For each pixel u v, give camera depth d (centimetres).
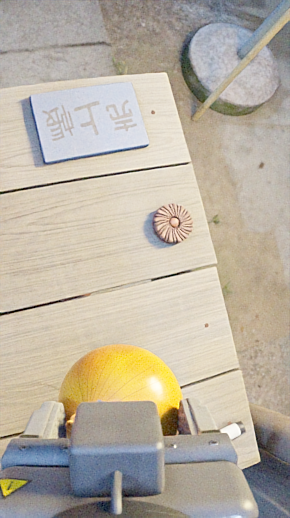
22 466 15.0
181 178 51.7
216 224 132.3
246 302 132.0
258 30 114.0
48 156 46.2
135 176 50.0
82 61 126.6
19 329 44.3
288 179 142.5
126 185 49.6
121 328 47.4
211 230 131.6
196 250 51.1
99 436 13.3
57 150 46.5
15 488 13.1
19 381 43.6
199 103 136.3
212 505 12.4
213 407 49.3
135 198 49.7
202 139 134.8
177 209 49.4
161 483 13.0
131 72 130.8
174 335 49.0
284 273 137.3
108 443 12.9
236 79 126.4
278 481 49.9
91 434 13.4
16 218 45.6
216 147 135.9
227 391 50.0
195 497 12.8
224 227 133.0
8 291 44.4
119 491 11.7
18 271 45.0
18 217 45.6
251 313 132.0
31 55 122.1
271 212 138.7
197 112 130.3
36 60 122.4
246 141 139.5
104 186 48.8
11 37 121.0
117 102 49.3
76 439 13.1
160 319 48.8
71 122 47.4
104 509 11.3
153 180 50.6
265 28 111.0
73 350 45.6
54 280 45.9
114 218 48.7
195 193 52.0
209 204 132.5
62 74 124.2
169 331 48.9
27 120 47.2
